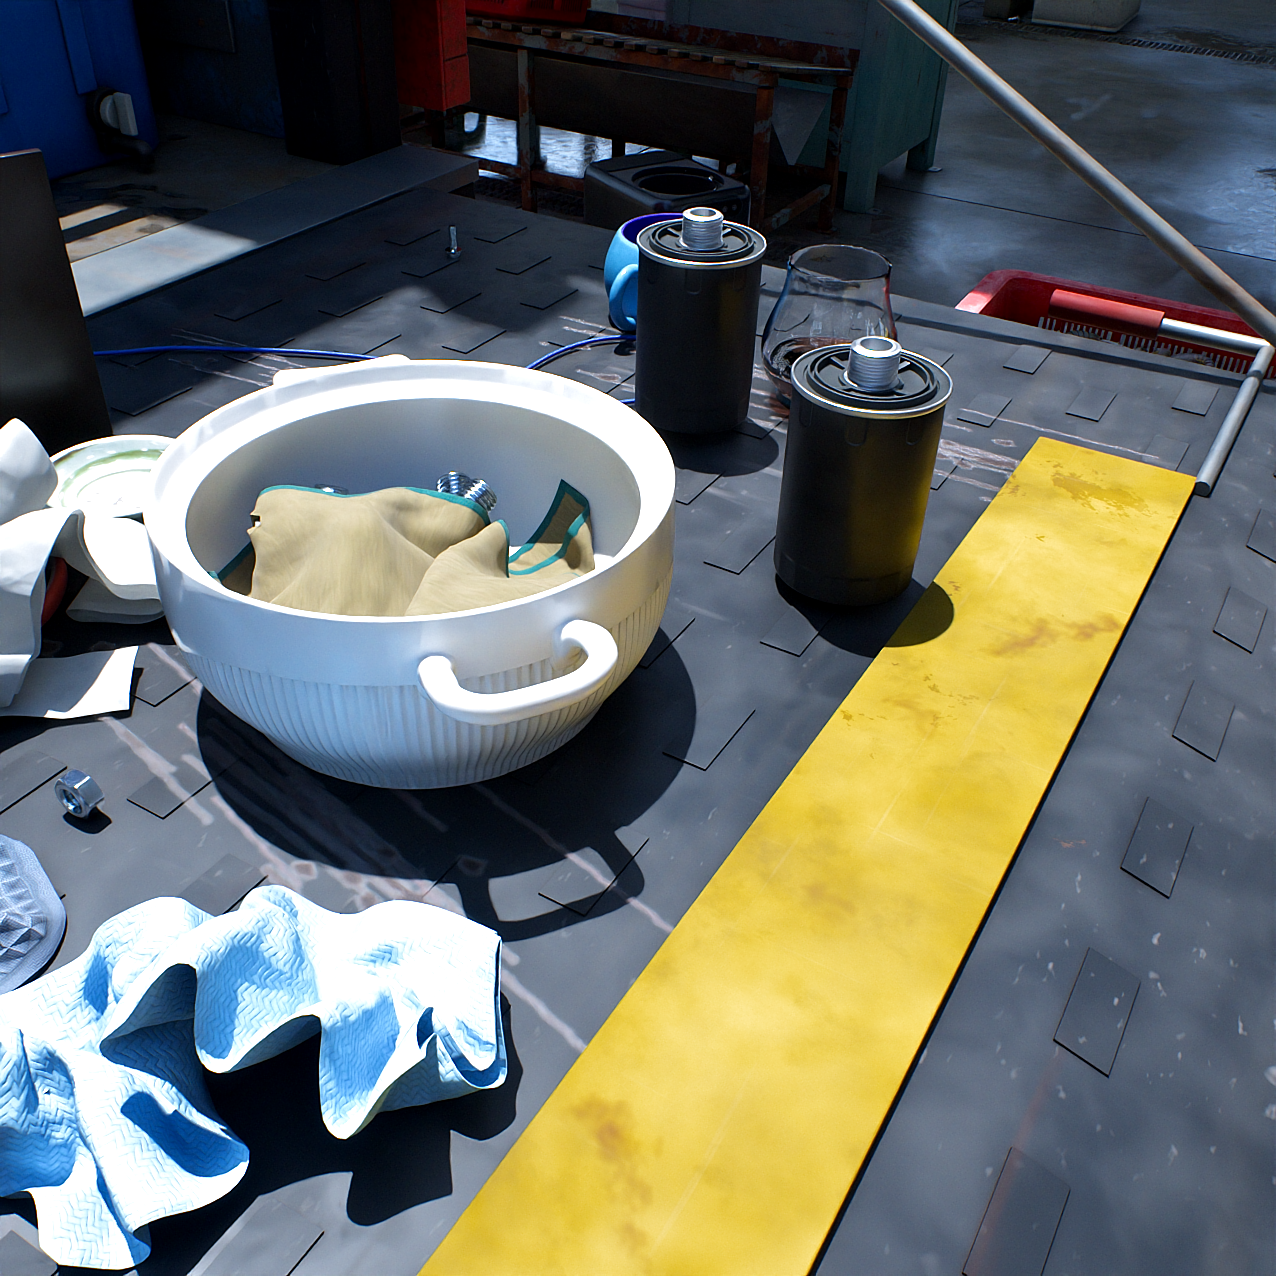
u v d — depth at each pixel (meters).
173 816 0.537
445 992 0.450
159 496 0.547
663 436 0.826
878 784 0.554
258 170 1.260
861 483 0.615
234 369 0.891
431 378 0.651
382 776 0.545
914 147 3.806
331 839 0.529
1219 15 5.952
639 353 0.798
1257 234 3.435
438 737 0.505
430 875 0.512
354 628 0.469
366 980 0.446
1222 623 0.677
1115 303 0.992
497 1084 0.417
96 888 0.504
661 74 3.353
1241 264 3.243
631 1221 0.392
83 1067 0.394
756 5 3.360
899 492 0.621
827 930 0.487
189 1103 0.394
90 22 1.194
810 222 3.426
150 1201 0.372
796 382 0.614
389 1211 0.400
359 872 0.514
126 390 0.861
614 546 0.641
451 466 0.677
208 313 0.970
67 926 0.488
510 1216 0.393
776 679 0.623
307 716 0.500
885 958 0.477
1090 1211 0.419
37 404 0.769
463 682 0.488
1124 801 0.561
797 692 0.615
